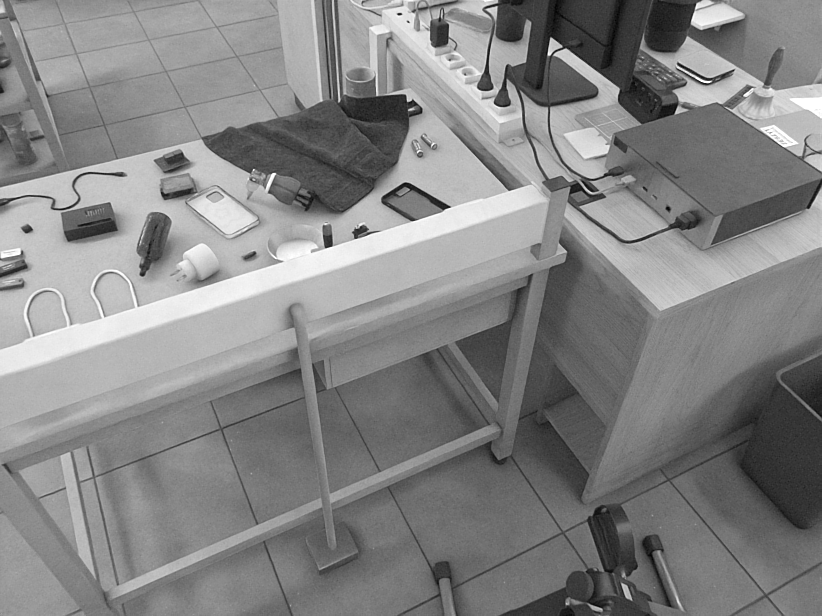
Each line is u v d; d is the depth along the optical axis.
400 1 2.069
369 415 2.004
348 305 1.195
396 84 2.078
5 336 1.211
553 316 1.685
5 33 2.289
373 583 1.681
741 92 1.782
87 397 1.067
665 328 1.372
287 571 1.698
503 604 1.652
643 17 1.443
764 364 1.743
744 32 3.126
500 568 1.709
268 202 1.467
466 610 1.641
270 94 3.164
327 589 1.670
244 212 1.441
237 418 1.991
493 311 1.475
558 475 1.883
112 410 1.111
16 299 1.270
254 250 1.351
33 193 1.475
